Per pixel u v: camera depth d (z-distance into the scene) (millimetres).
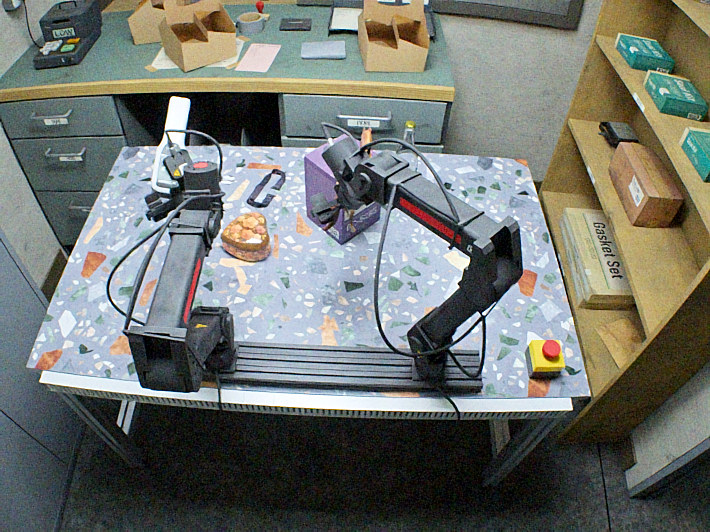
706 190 1037
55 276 2148
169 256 780
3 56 1599
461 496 1648
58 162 1790
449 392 1065
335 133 1660
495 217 1401
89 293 1201
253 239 1242
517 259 742
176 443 1742
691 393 1349
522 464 1719
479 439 1784
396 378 1057
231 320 996
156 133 1958
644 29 1493
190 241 802
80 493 1587
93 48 1698
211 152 1554
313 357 1078
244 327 1156
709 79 1274
